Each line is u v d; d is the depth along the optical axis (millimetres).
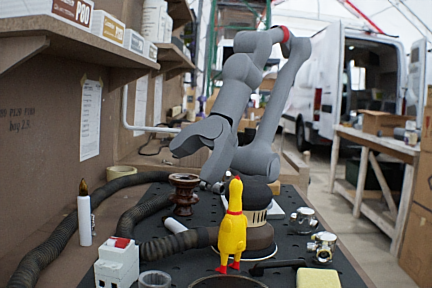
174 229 660
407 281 2053
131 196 902
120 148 1220
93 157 947
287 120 9162
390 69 6826
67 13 400
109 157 1102
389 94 7256
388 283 2051
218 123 689
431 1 10723
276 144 8706
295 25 16111
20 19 332
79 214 569
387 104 6522
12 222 517
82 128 849
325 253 567
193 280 500
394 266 2298
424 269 1945
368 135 3174
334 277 480
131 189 965
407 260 2196
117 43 635
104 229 666
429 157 2081
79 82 802
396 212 2610
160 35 1213
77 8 427
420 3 11440
